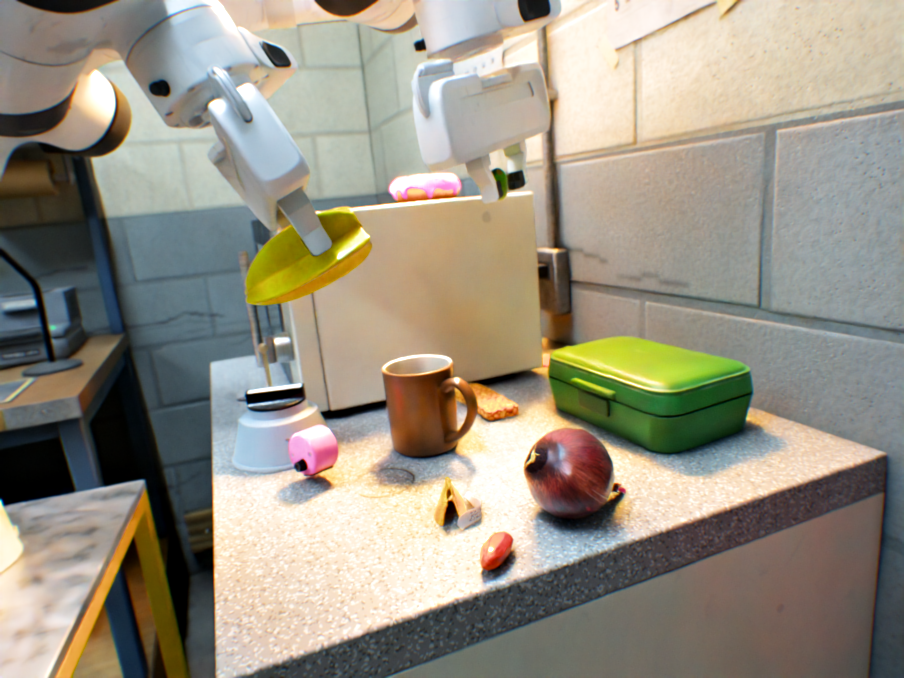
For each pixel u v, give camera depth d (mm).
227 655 376
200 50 424
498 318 841
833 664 584
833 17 537
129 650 1291
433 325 806
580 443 474
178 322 1884
